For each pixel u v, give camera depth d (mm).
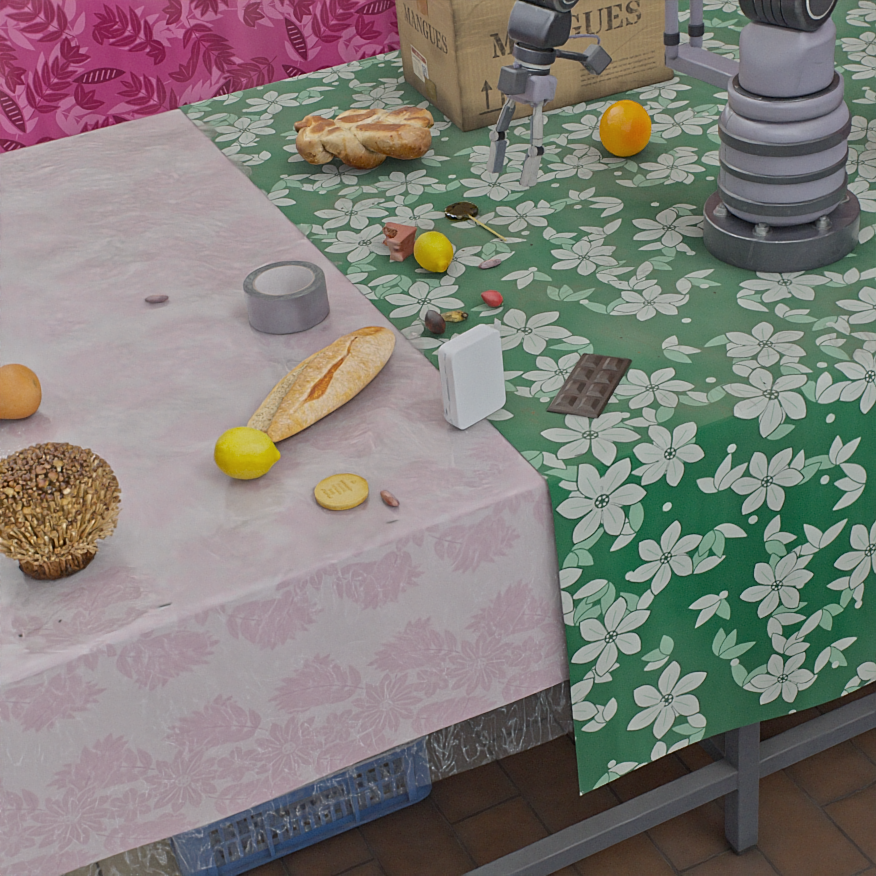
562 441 1809
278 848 2383
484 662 1842
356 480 1769
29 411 1939
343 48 4465
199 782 1738
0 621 1641
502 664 1856
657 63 2620
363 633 1743
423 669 1807
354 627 1733
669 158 2401
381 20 4470
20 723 1600
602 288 2093
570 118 2560
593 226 2241
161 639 1628
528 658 1870
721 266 2111
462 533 1737
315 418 1857
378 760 2365
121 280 2245
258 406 1936
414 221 2308
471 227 2274
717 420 1820
